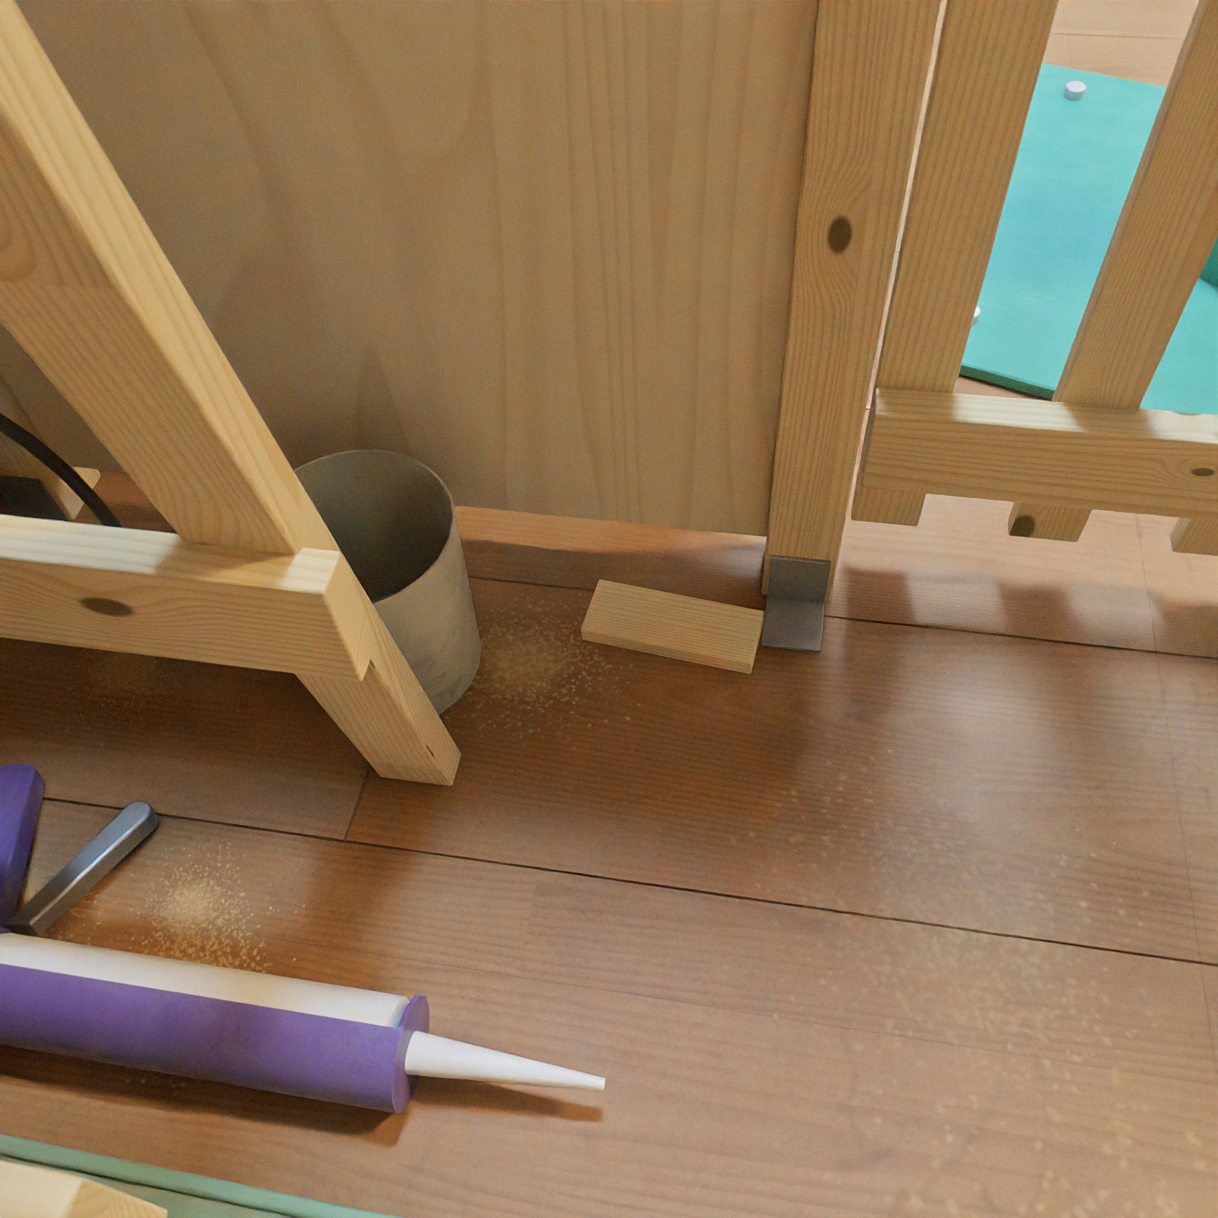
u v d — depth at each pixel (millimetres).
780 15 435
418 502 649
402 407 651
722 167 492
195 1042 511
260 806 637
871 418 608
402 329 601
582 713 667
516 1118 531
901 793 627
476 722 665
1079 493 610
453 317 589
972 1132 521
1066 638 687
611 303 564
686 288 548
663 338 577
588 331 581
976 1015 552
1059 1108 525
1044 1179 508
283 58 484
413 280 573
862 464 639
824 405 573
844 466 607
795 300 523
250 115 510
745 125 474
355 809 636
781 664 683
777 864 604
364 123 504
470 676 675
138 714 678
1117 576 714
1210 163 471
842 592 714
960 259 529
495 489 698
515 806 631
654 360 590
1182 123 460
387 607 566
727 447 634
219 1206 498
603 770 643
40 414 712
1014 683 668
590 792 635
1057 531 669
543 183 514
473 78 477
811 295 519
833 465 608
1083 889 590
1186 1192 502
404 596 567
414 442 674
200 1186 500
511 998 566
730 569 729
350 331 609
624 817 624
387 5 457
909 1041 546
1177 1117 521
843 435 588
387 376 632
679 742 652
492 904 596
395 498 654
